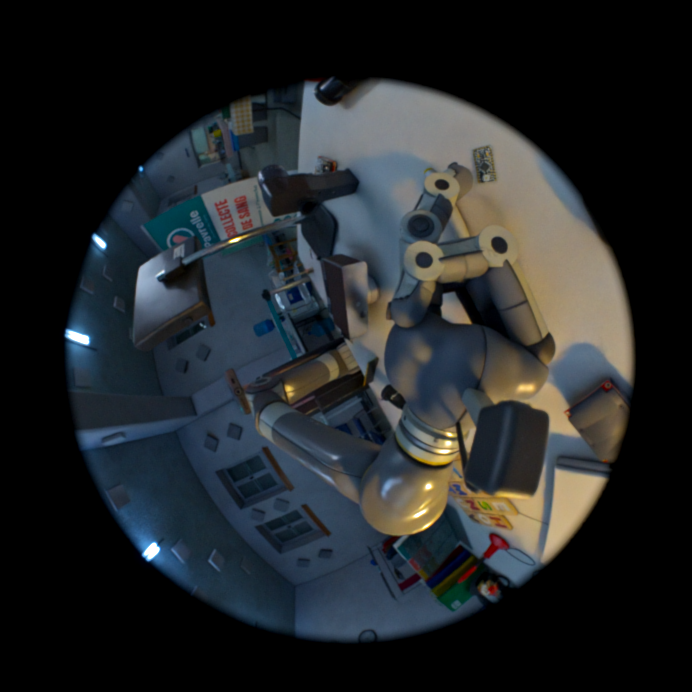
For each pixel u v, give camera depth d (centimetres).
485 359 6.7
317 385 53.5
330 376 57.8
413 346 8.9
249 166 325.8
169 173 254.7
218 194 72.6
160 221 58.7
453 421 8.2
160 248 74.7
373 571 225.3
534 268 8.4
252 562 195.6
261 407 30.1
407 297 8.1
